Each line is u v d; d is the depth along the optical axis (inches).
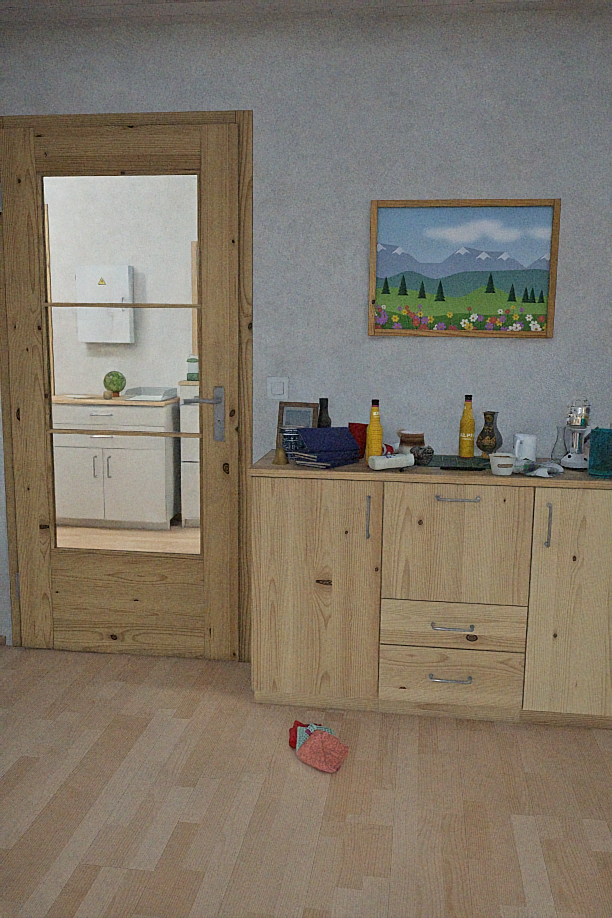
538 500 104.49
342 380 122.53
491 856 84.00
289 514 109.25
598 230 114.41
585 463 109.85
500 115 113.81
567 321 116.86
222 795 94.25
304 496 108.59
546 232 114.82
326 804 92.73
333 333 121.63
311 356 122.61
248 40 116.80
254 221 120.65
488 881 80.22
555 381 118.37
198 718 112.47
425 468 110.10
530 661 107.91
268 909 76.04
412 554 107.82
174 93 119.35
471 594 107.58
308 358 122.71
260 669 113.28
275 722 111.60
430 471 107.90
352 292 120.32
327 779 97.81
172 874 80.69
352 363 121.94
